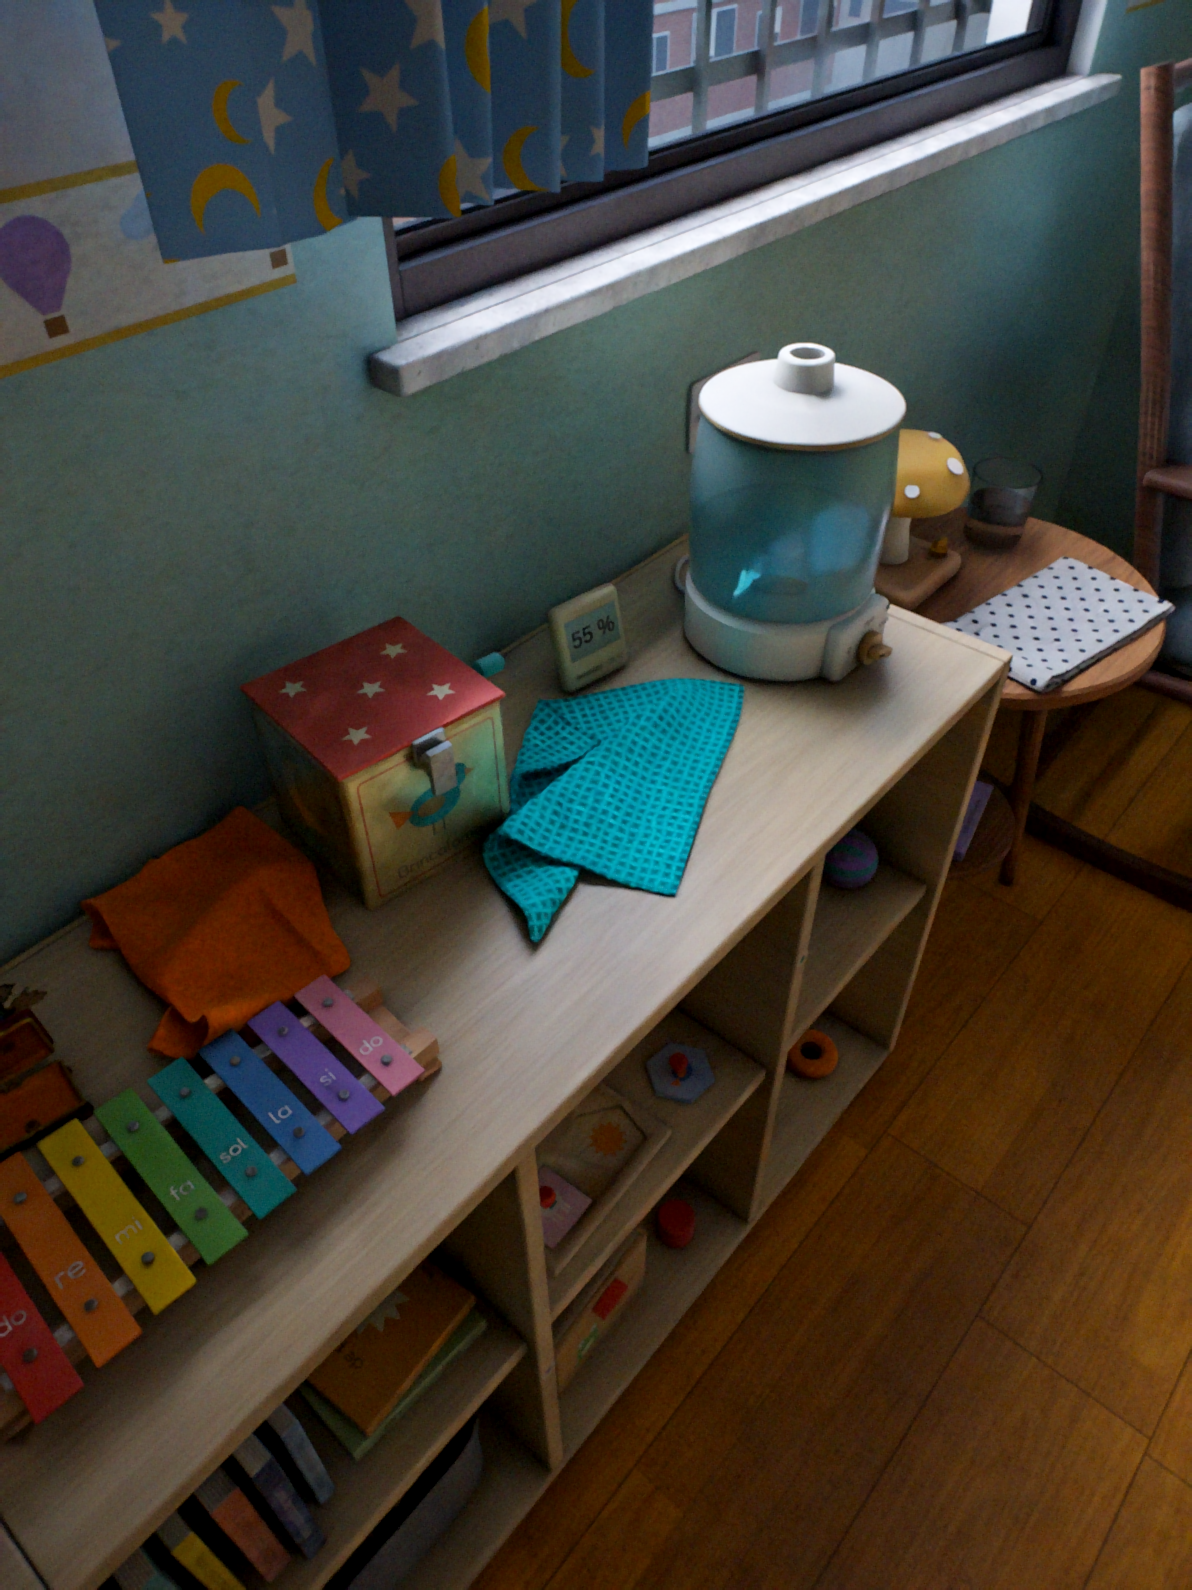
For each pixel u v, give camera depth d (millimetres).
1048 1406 1147
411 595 909
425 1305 844
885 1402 1151
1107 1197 1314
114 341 630
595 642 947
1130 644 1179
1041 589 1248
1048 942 1601
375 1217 612
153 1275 562
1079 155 1531
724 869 804
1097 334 1925
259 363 707
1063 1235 1281
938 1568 1044
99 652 712
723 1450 1120
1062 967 1567
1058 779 1859
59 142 564
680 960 743
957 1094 1418
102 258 605
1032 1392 1157
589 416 980
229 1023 667
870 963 1336
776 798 860
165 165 483
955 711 939
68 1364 531
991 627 1194
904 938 1272
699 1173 1246
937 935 1612
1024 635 1183
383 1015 705
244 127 497
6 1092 659
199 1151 643
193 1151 643
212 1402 543
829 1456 1115
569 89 591
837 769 884
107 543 683
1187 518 1393
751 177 1051
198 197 497
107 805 770
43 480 635
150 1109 663
